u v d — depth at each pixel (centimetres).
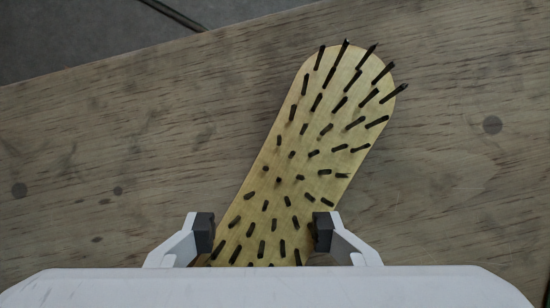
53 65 111.0
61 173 19.7
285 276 10.7
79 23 111.3
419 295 10.0
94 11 111.3
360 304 9.7
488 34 18.5
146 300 9.8
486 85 18.4
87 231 19.4
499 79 18.3
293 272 10.9
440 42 18.7
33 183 19.8
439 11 18.8
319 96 14.2
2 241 19.7
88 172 19.6
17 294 9.9
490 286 10.3
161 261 12.3
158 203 19.2
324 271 11.0
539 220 17.7
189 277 10.6
